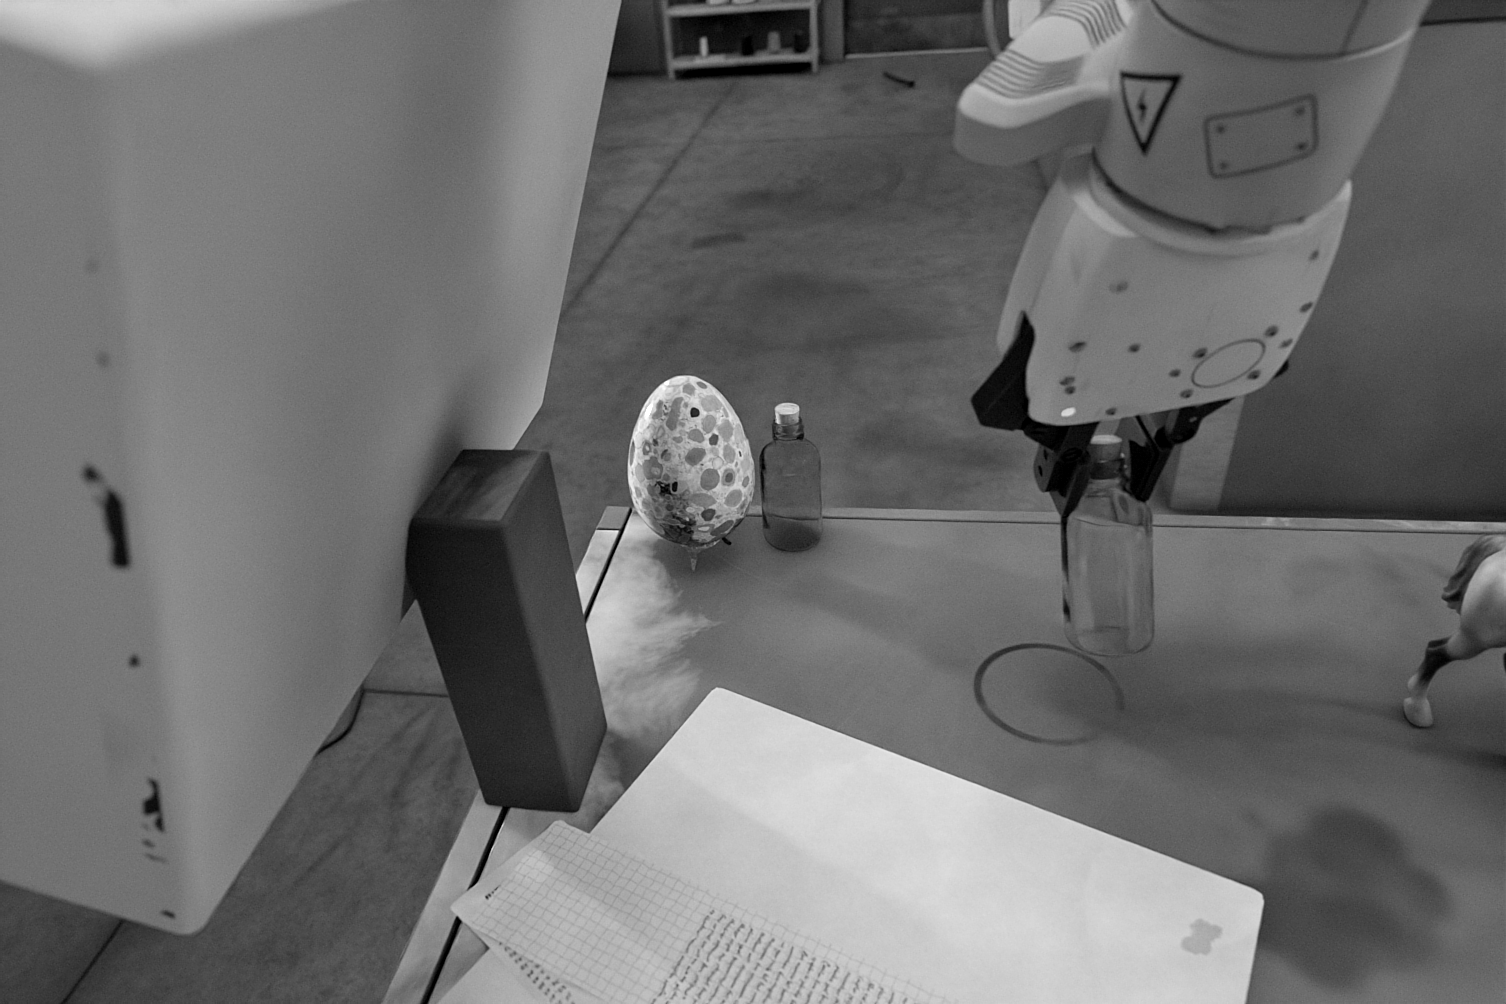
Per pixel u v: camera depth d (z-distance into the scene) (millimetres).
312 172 223
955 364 2871
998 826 458
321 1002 1368
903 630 579
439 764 1725
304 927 1470
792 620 595
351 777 1715
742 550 658
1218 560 610
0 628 232
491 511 395
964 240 3744
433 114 281
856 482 2383
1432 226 1774
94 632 227
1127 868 434
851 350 3005
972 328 3071
